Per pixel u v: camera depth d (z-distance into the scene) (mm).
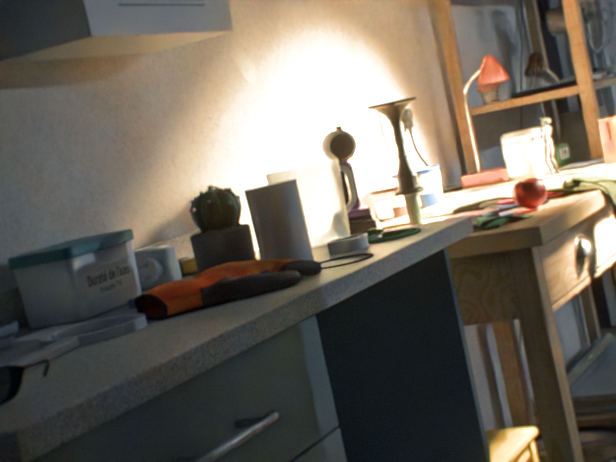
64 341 1421
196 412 1300
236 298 1583
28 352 1487
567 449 2120
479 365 3358
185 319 1483
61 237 1883
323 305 1525
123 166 2050
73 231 1910
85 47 1840
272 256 1718
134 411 1207
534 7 4171
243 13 2489
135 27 1816
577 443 2145
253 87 2479
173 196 2167
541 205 2360
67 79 1955
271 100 2538
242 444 1370
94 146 1989
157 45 2037
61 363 1338
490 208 2396
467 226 2013
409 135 3164
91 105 1999
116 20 1776
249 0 2520
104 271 1744
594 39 5129
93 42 1794
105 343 1422
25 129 1848
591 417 3478
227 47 2412
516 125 3968
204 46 2336
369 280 1653
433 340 2077
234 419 1363
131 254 1816
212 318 1441
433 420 2101
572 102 5207
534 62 3487
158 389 1196
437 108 3369
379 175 2961
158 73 2184
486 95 3495
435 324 2070
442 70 3447
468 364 2061
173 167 2181
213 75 2349
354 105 2894
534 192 2262
